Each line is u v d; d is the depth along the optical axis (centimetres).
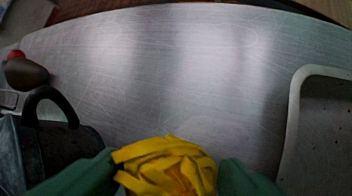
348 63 6.1
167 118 10.8
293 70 8.3
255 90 9.1
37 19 199.4
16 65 14.7
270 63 9.1
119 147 11.6
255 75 9.3
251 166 7.9
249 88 9.3
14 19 154.1
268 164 7.5
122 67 13.5
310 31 8.1
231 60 10.2
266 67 9.1
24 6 164.8
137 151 6.7
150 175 5.8
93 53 15.7
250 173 5.1
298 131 7.1
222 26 11.1
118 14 15.9
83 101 14.5
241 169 5.7
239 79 9.7
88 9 182.3
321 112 6.6
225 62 10.3
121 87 13.0
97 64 15.0
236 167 6.0
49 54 20.9
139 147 6.9
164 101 11.3
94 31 16.8
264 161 7.7
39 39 25.8
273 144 7.7
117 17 15.8
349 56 6.1
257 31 9.9
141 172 5.7
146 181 5.8
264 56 9.4
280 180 5.1
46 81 17.3
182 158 7.4
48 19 222.4
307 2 13.3
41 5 197.9
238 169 5.8
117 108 12.6
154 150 7.0
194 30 11.9
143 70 12.6
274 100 8.4
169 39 12.5
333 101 6.3
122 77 13.2
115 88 13.2
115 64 14.0
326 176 5.1
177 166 7.2
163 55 12.3
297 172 6.3
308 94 7.3
